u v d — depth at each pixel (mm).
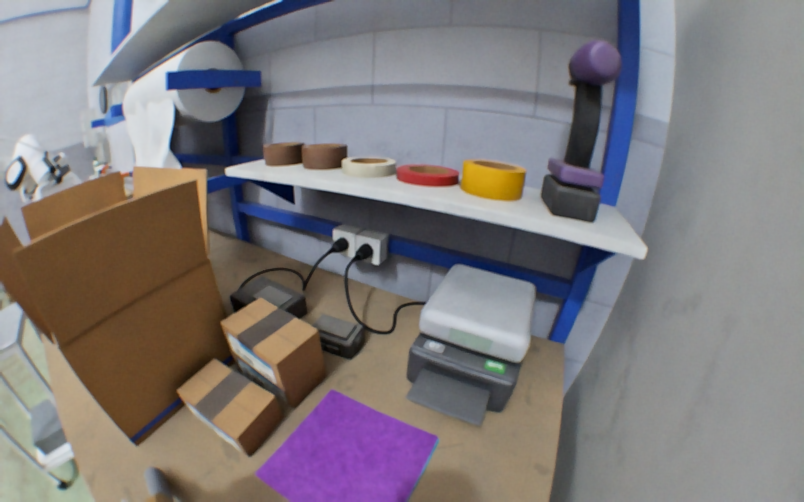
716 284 227
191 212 396
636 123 444
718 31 177
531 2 443
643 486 216
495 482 355
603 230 354
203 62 616
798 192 91
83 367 254
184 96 607
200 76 593
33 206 341
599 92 312
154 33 643
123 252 302
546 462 374
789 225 106
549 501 477
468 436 437
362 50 660
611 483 293
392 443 423
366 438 430
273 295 683
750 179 170
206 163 1072
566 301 604
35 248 178
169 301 397
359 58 673
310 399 499
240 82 708
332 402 493
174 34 717
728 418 134
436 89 623
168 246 373
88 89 2150
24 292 206
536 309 712
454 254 710
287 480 347
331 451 403
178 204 369
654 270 424
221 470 342
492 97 574
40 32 1190
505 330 456
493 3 480
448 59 581
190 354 447
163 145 720
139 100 708
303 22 695
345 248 772
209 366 458
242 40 817
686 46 285
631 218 519
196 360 460
